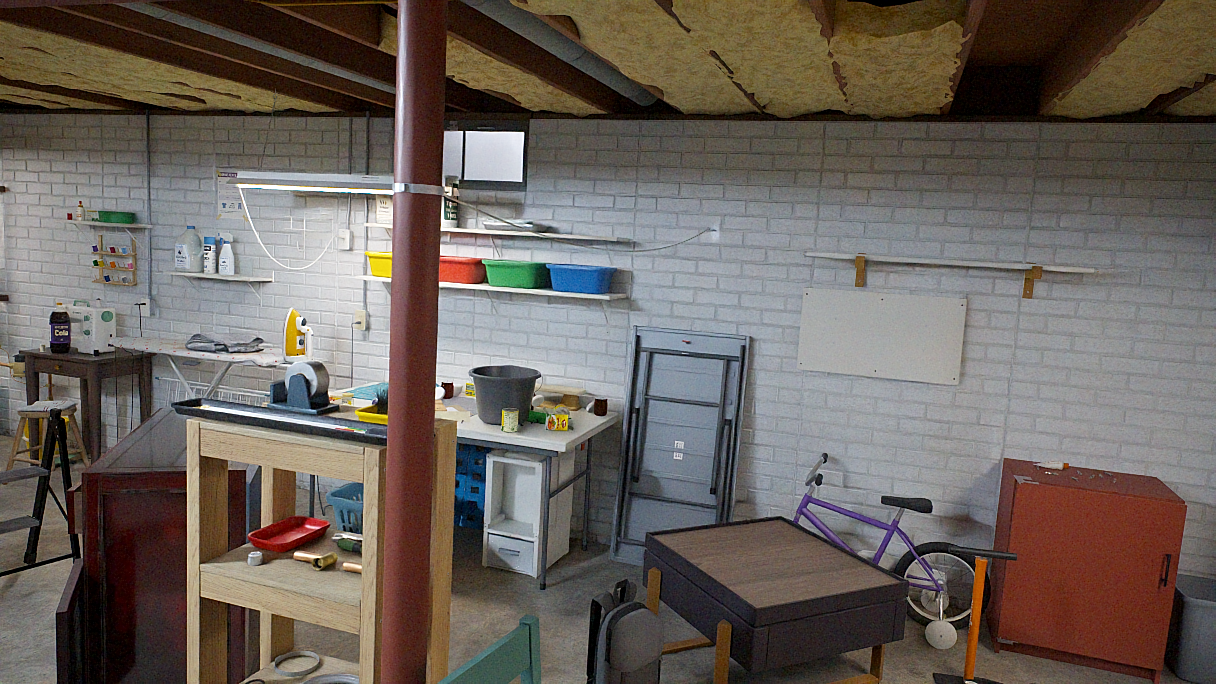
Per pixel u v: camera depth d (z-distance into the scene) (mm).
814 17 2332
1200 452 3565
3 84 4596
